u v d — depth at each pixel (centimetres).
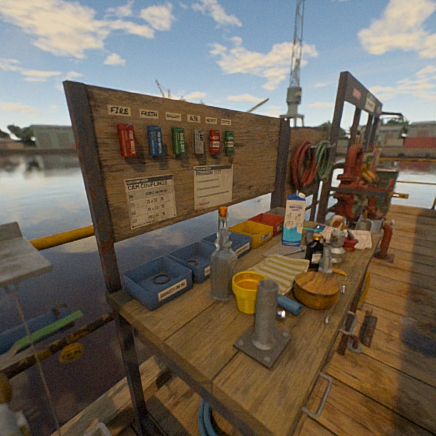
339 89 214.2
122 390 119.0
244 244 100.4
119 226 74.2
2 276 38.6
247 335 58.5
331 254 94.6
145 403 103.4
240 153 114.6
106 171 67.0
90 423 105.0
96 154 63.2
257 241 108.0
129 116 68.4
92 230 85.4
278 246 110.2
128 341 84.6
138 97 69.1
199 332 60.6
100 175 65.3
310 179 179.1
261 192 140.1
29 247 49.7
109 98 63.1
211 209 107.6
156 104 74.1
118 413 109.5
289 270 84.9
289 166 163.1
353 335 157.4
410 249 308.9
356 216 288.0
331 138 229.8
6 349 50.3
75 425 104.3
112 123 65.2
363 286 140.3
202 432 88.8
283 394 45.5
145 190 78.3
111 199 70.1
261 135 125.3
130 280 71.9
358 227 120.6
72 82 55.3
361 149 253.8
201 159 95.1
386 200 224.3
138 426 103.2
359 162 272.8
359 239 114.6
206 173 99.2
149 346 78.3
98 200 66.5
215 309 69.0
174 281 72.0
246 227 128.9
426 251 302.9
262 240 111.5
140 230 80.6
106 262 72.8
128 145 67.6
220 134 100.3
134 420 118.7
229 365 51.5
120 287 78.9
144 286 79.9
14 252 47.4
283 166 157.4
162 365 132.3
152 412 99.9
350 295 74.9
